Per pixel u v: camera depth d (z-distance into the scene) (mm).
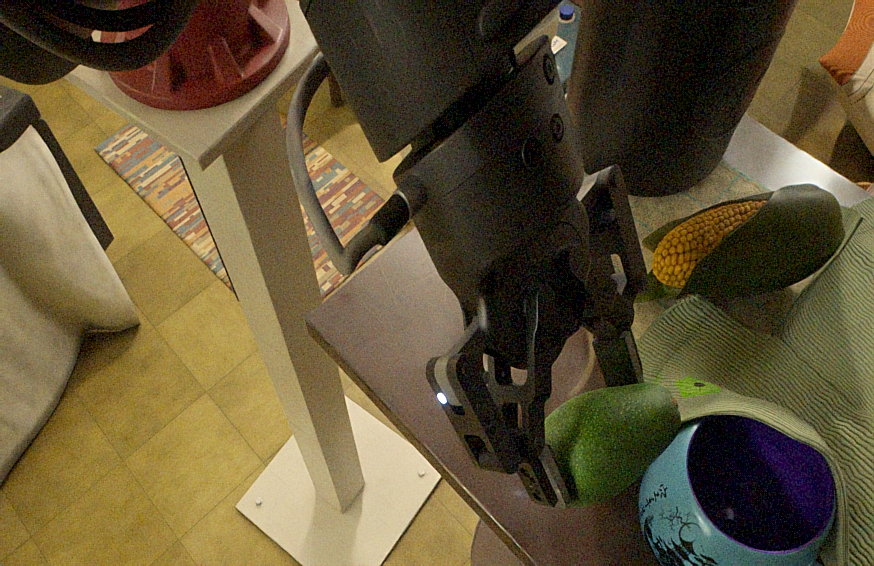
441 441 383
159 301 1658
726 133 412
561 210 207
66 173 1388
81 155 1878
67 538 1403
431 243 225
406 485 1419
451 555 1366
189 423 1511
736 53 357
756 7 333
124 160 1861
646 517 328
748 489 358
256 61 538
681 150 410
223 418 1514
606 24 374
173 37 202
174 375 1566
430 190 204
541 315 235
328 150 1864
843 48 1604
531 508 365
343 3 170
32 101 1263
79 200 1442
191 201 1791
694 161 421
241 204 656
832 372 386
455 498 1417
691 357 393
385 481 1424
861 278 414
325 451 1149
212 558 1376
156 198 1799
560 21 1786
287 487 1424
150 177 1831
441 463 379
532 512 364
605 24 375
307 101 220
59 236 1362
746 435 342
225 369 1569
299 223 754
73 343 1561
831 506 292
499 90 182
